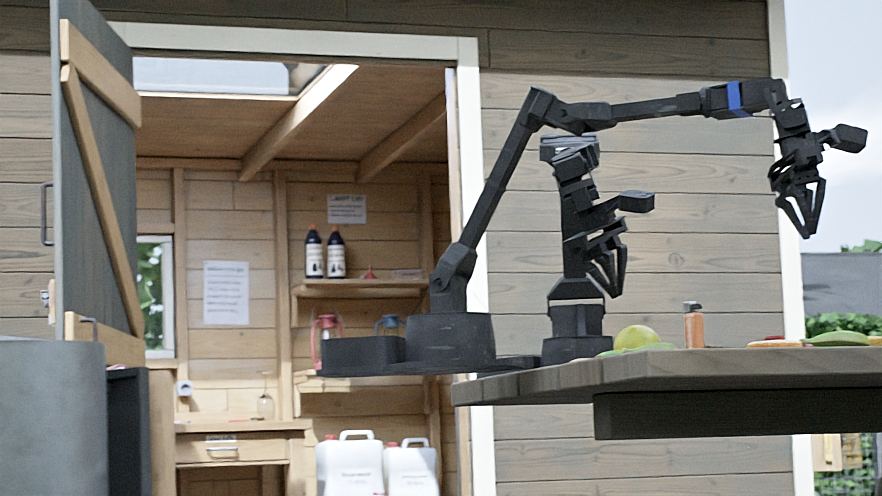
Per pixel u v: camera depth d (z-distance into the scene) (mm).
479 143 6986
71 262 5535
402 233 10040
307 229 9876
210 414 9499
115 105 6153
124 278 6173
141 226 9529
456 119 6987
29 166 6466
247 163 9633
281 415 9670
